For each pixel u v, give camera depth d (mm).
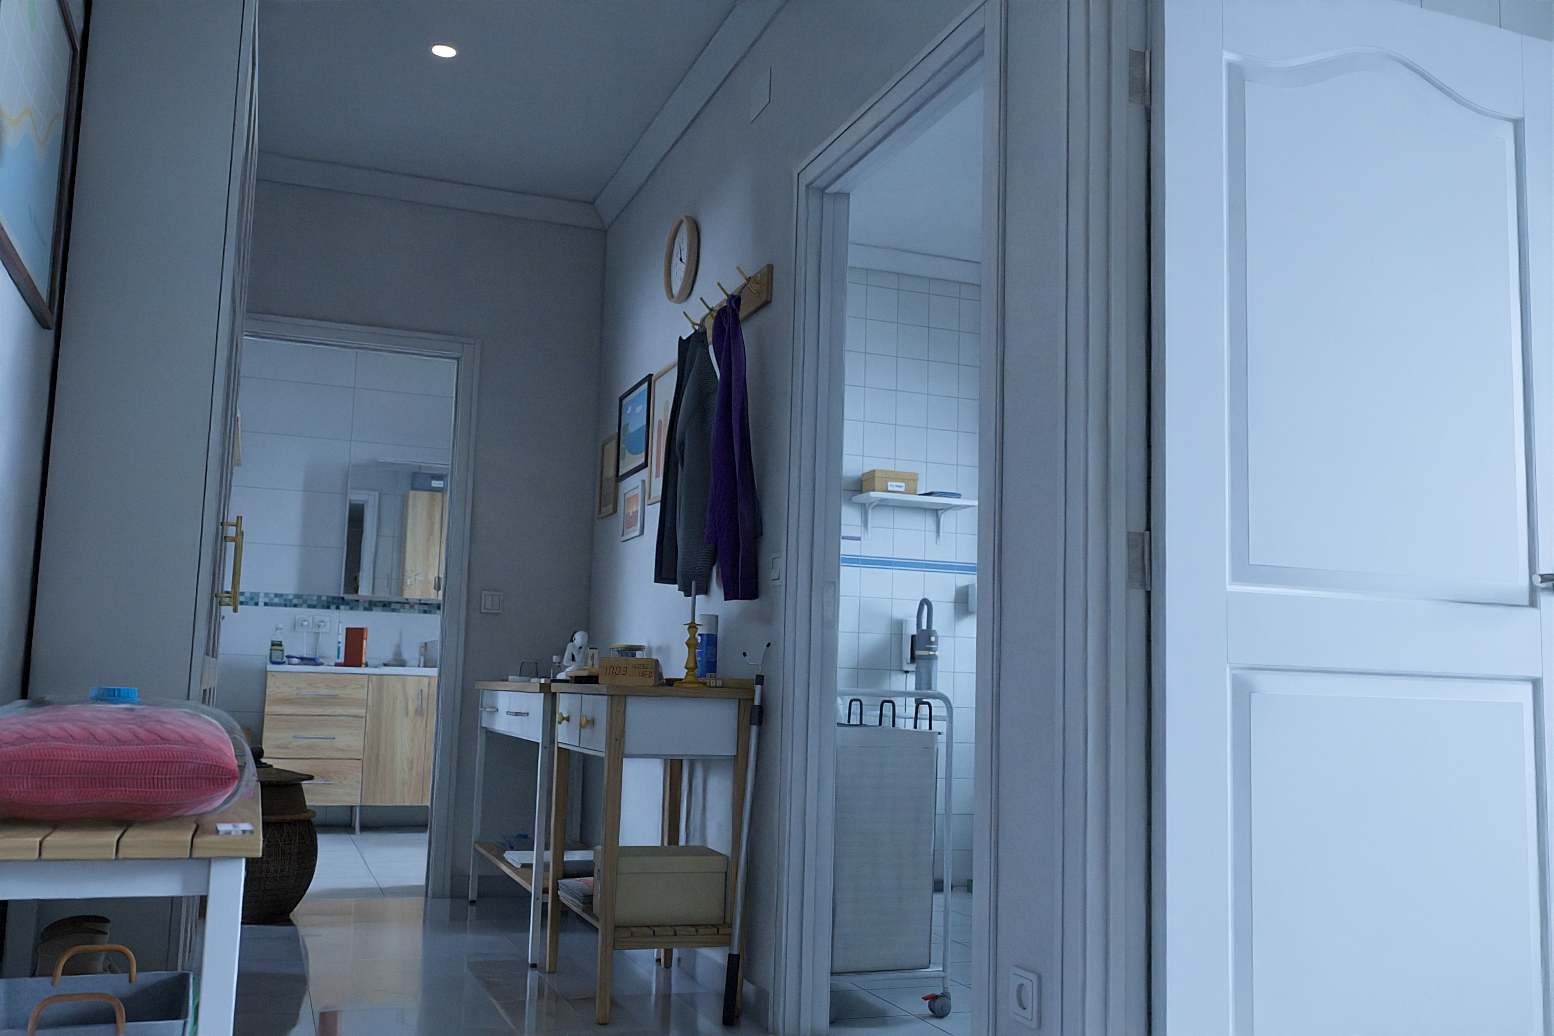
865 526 5878
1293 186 2324
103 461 2595
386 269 5283
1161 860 2116
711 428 3904
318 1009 3353
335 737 7070
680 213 4573
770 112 3775
